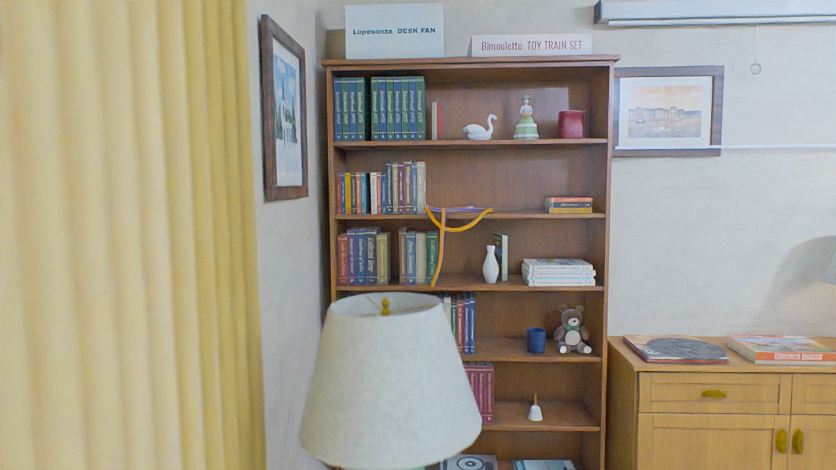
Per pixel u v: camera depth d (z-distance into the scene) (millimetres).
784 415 2144
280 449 1771
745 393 2152
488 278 2320
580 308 2370
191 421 813
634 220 2511
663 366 2130
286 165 1777
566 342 2359
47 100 521
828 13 2323
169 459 751
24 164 512
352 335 1004
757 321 2527
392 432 959
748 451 2172
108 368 613
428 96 2481
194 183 844
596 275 2347
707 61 2431
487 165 2497
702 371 2125
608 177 2190
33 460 496
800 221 2476
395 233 2546
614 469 2451
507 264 2366
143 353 683
